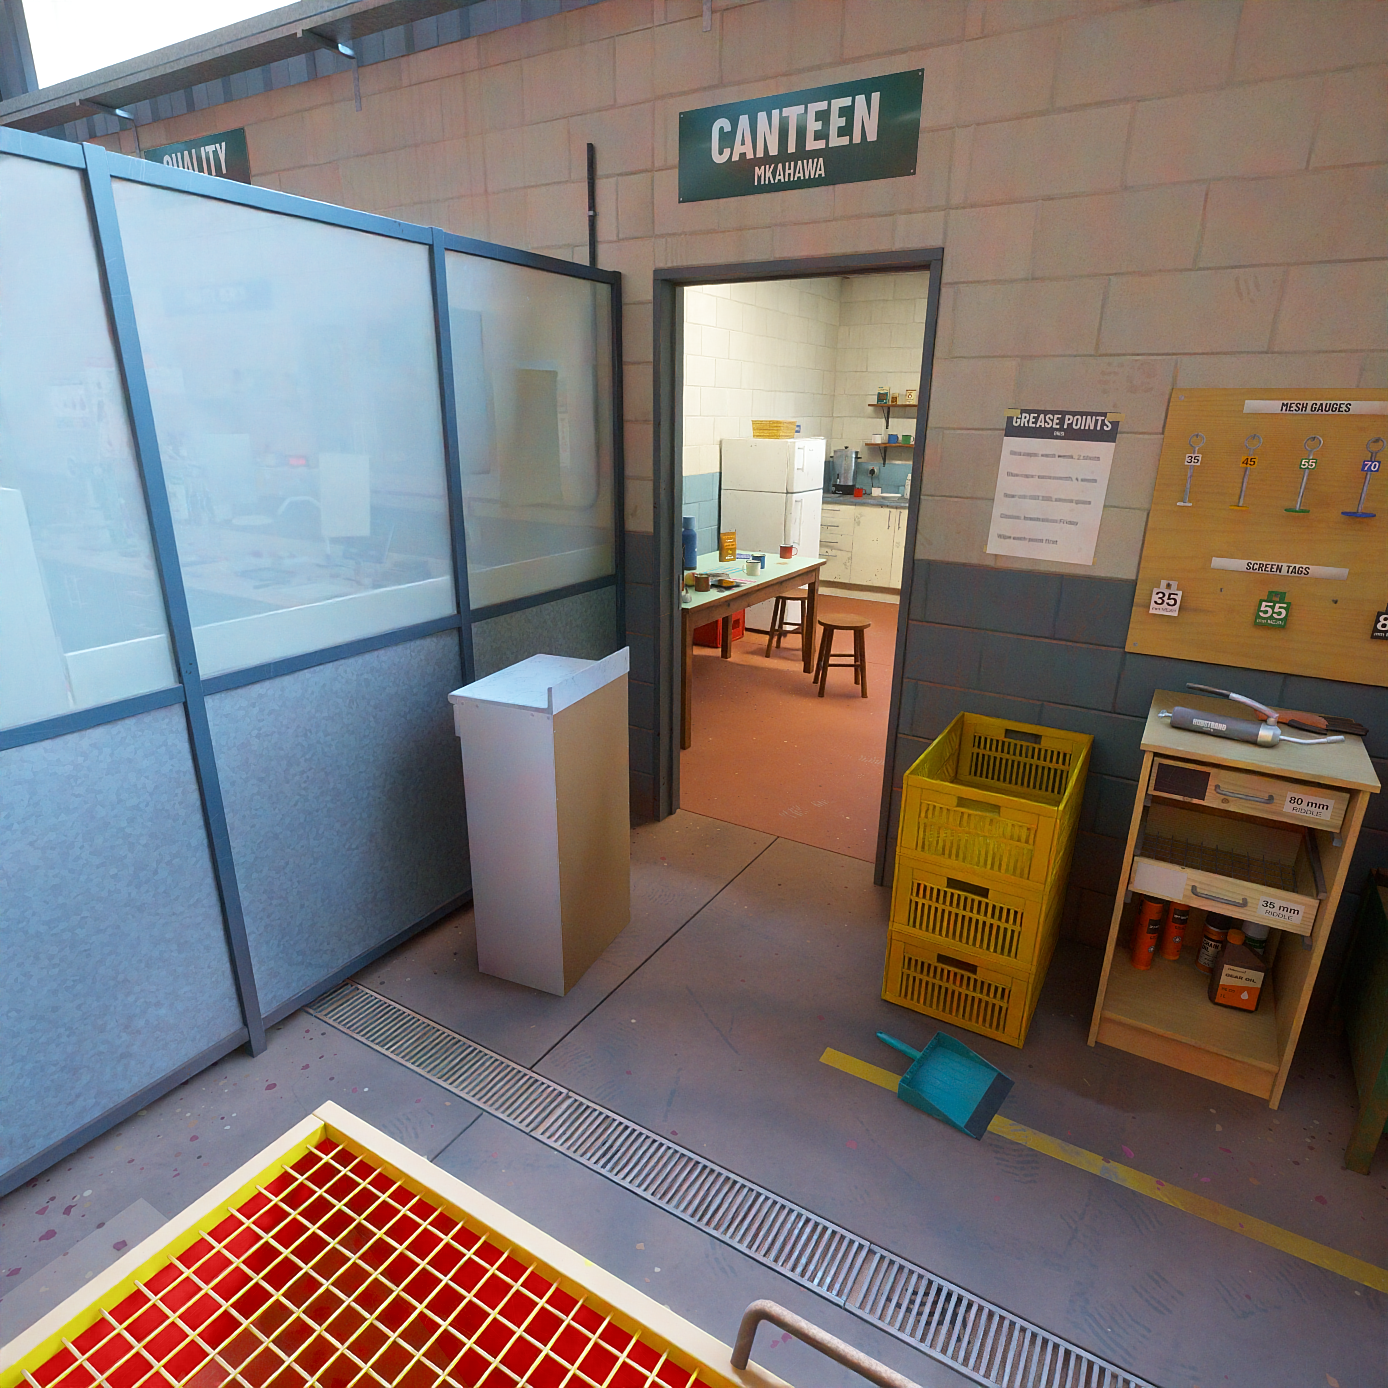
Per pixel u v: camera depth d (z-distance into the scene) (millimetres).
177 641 1887
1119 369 2305
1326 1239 1801
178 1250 684
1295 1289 1697
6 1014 1740
